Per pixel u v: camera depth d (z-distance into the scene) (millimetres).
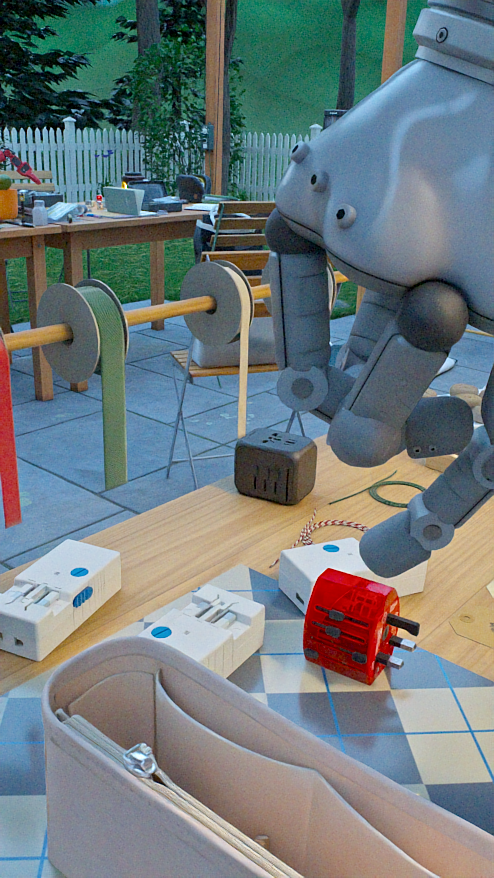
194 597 560
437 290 211
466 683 528
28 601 549
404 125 210
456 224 208
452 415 269
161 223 3714
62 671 377
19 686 512
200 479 2764
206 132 5749
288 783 347
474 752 469
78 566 594
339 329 4864
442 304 210
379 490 812
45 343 558
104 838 344
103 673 401
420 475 850
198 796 394
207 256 2056
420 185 207
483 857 297
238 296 658
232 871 286
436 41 211
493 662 553
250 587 631
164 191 3931
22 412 3336
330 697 511
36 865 387
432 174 208
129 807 322
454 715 498
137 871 333
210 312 689
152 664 405
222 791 375
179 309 646
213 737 360
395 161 208
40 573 583
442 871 312
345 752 466
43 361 3410
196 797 396
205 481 2750
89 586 578
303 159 232
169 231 3765
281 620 590
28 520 2446
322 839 346
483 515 766
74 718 354
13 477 525
